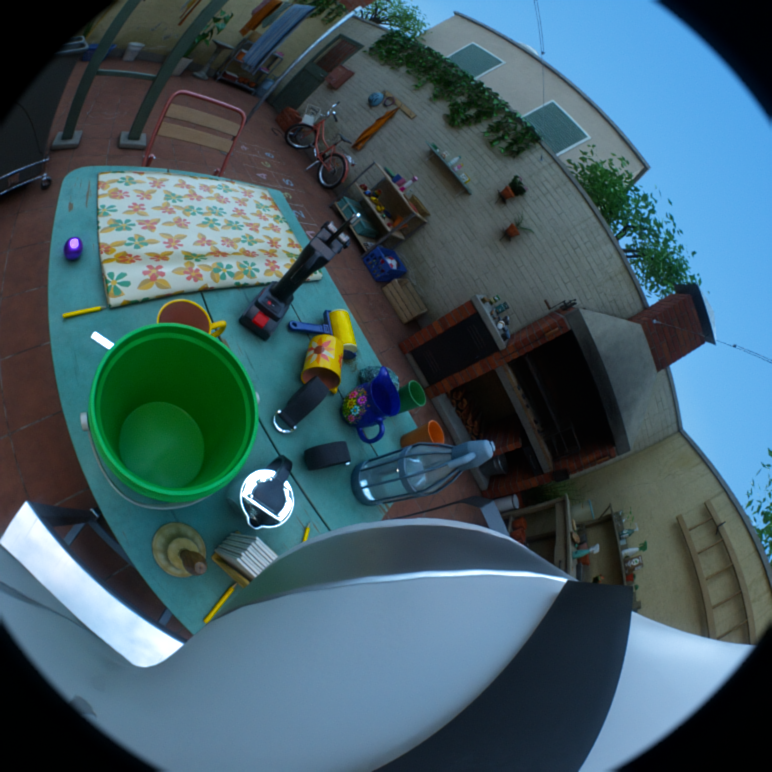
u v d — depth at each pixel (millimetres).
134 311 339
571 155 3810
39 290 474
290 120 2912
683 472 1516
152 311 368
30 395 400
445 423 2612
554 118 3592
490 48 3336
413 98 2342
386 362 2312
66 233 228
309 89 2857
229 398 294
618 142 3101
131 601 425
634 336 1743
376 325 2460
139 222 374
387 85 2390
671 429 2015
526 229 2263
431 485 459
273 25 1080
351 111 2734
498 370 2217
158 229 412
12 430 294
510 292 2644
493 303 2561
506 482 2498
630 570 1143
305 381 583
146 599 474
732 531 615
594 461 1961
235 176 1787
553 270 2362
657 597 812
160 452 302
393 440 735
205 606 238
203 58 1686
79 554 363
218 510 335
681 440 1830
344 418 616
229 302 514
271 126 2816
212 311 473
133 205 365
